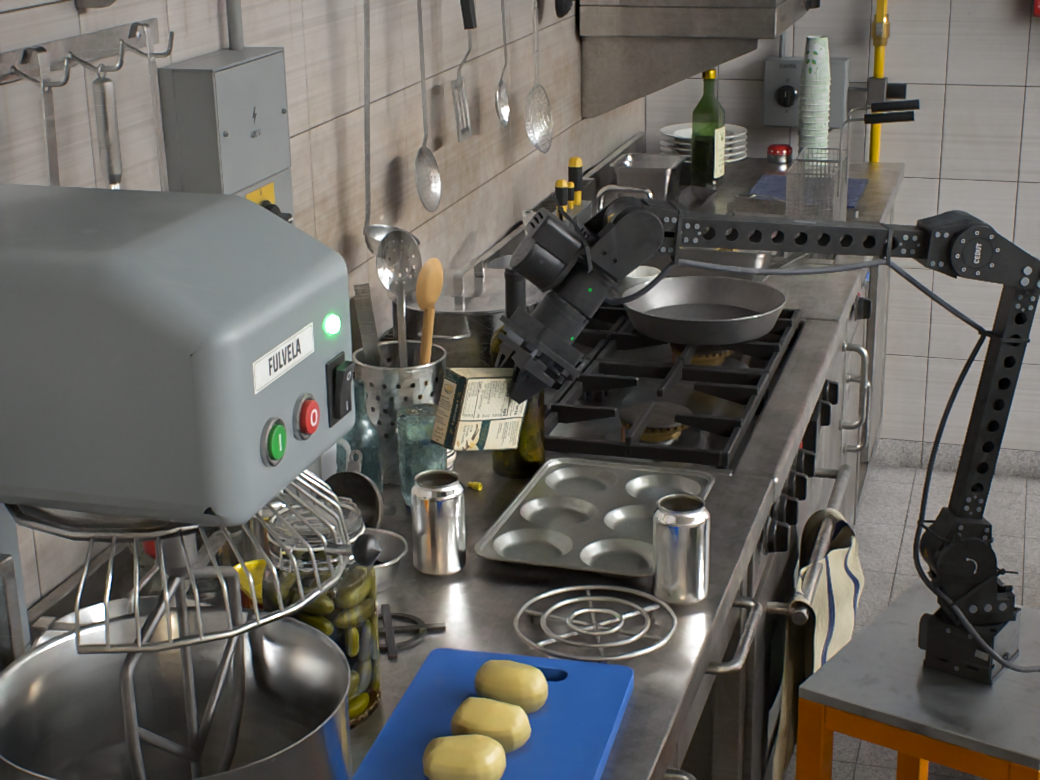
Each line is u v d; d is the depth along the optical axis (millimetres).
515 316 1905
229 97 2075
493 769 1552
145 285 983
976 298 4582
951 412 4702
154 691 1324
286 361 1051
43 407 1016
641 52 3925
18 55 1721
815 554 2683
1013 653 2115
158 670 1320
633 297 1887
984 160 4461
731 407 2756
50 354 1003
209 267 1030
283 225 1132
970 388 4665
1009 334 1968
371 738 1694
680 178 4292
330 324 1113
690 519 1924
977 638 2016
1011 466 4701
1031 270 1914
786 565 2730
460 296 2553
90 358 995
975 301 4585
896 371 4712
